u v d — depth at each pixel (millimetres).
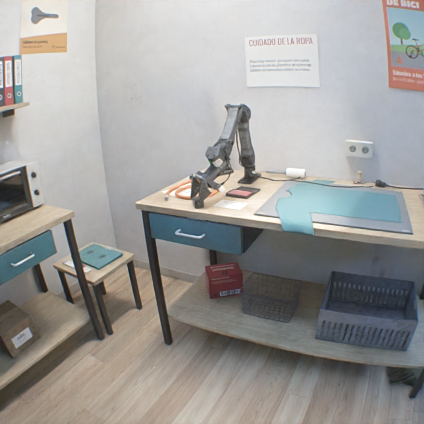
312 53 1514
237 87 1770
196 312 1717
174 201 1436
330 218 1150
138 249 2567
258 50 1635
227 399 1347
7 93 1387
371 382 1319
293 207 1271
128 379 1464
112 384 1417
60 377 1409
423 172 1448
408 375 1247
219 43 1720
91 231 2394
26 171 1453
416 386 1111
